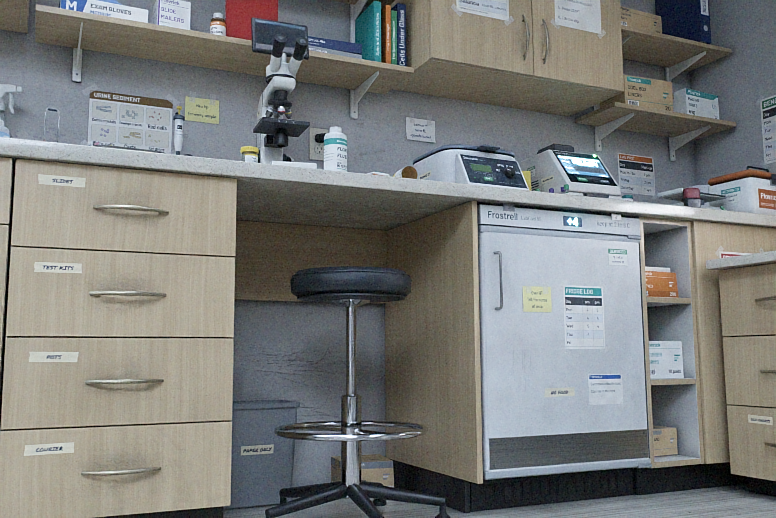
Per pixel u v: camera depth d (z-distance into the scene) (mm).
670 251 2602
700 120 3121
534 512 2148
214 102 2530
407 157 2814
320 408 2562
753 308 2376
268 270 2512
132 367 1742
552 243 2287
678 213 2470
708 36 3180
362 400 2629
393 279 2002
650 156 3318
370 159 2750
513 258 2222
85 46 2342
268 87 2307
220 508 1863
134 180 1792
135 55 2414
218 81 2547
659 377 2467
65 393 1678
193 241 1833
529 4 2716
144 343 1759
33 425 1644
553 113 3109
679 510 2164
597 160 2818
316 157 2656
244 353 2477
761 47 3136
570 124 3153
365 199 2166
